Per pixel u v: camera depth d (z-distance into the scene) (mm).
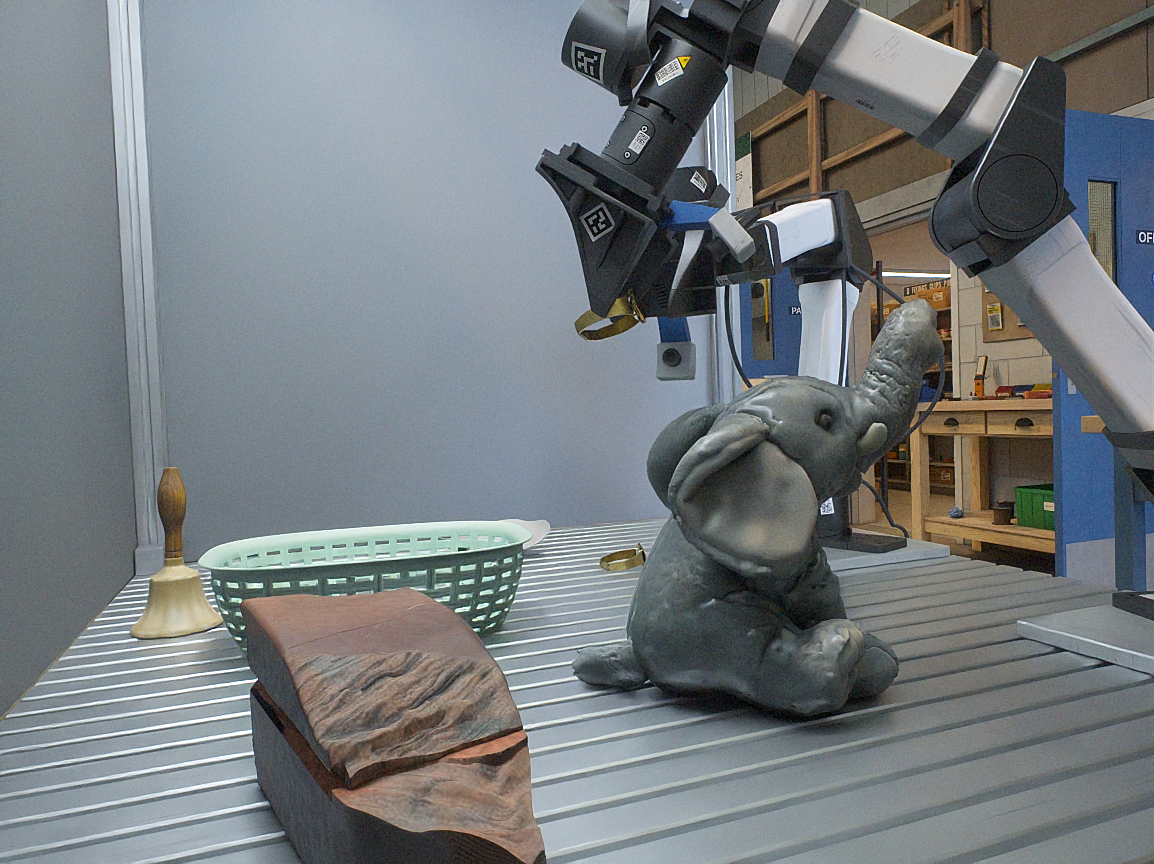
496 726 354
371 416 1256
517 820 309
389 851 295
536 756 476
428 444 1288
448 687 371
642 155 604
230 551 753
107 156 1040
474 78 1304
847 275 1039
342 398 1240
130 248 1098
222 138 1173
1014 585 837
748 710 529
